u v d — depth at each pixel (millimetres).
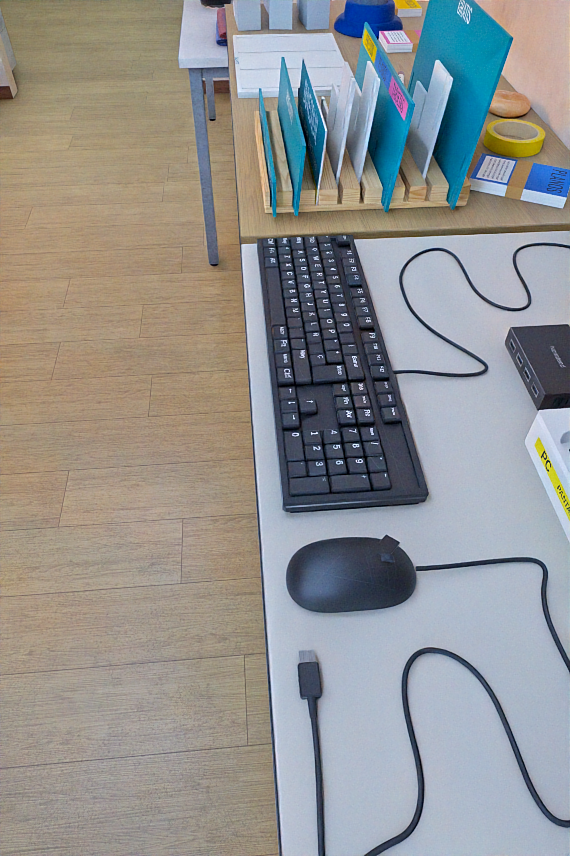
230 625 1411
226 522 1598
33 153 3033
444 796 406
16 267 2370
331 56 1341
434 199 916
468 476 584
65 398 1897
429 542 536
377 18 1451
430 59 989
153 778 1200
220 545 1552
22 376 1961
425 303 766
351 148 961
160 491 1663
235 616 1426
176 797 1179
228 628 1406
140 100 3494
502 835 391
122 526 1588
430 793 407
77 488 1668
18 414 1850
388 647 473
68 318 2161
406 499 552
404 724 436
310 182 903
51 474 1699
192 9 2134
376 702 445
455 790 408
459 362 693
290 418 602
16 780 1196
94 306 2208
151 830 1142
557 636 475
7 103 3456
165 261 2403
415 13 1583
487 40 790
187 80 3708
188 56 1808
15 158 2995
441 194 911
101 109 3404
